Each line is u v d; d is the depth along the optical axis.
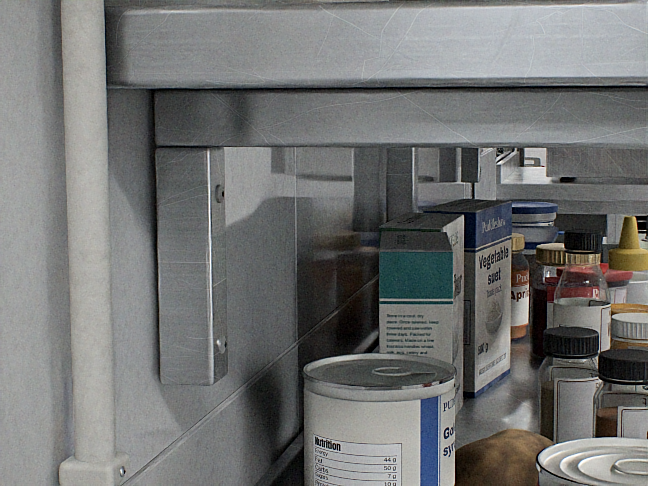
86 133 0.542
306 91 0.650
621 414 0.955
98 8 0.540
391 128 0.643
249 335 0.873
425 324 0.968
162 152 0.670
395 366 0.883
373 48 0.535
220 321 0.690
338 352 1.167
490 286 1.308
